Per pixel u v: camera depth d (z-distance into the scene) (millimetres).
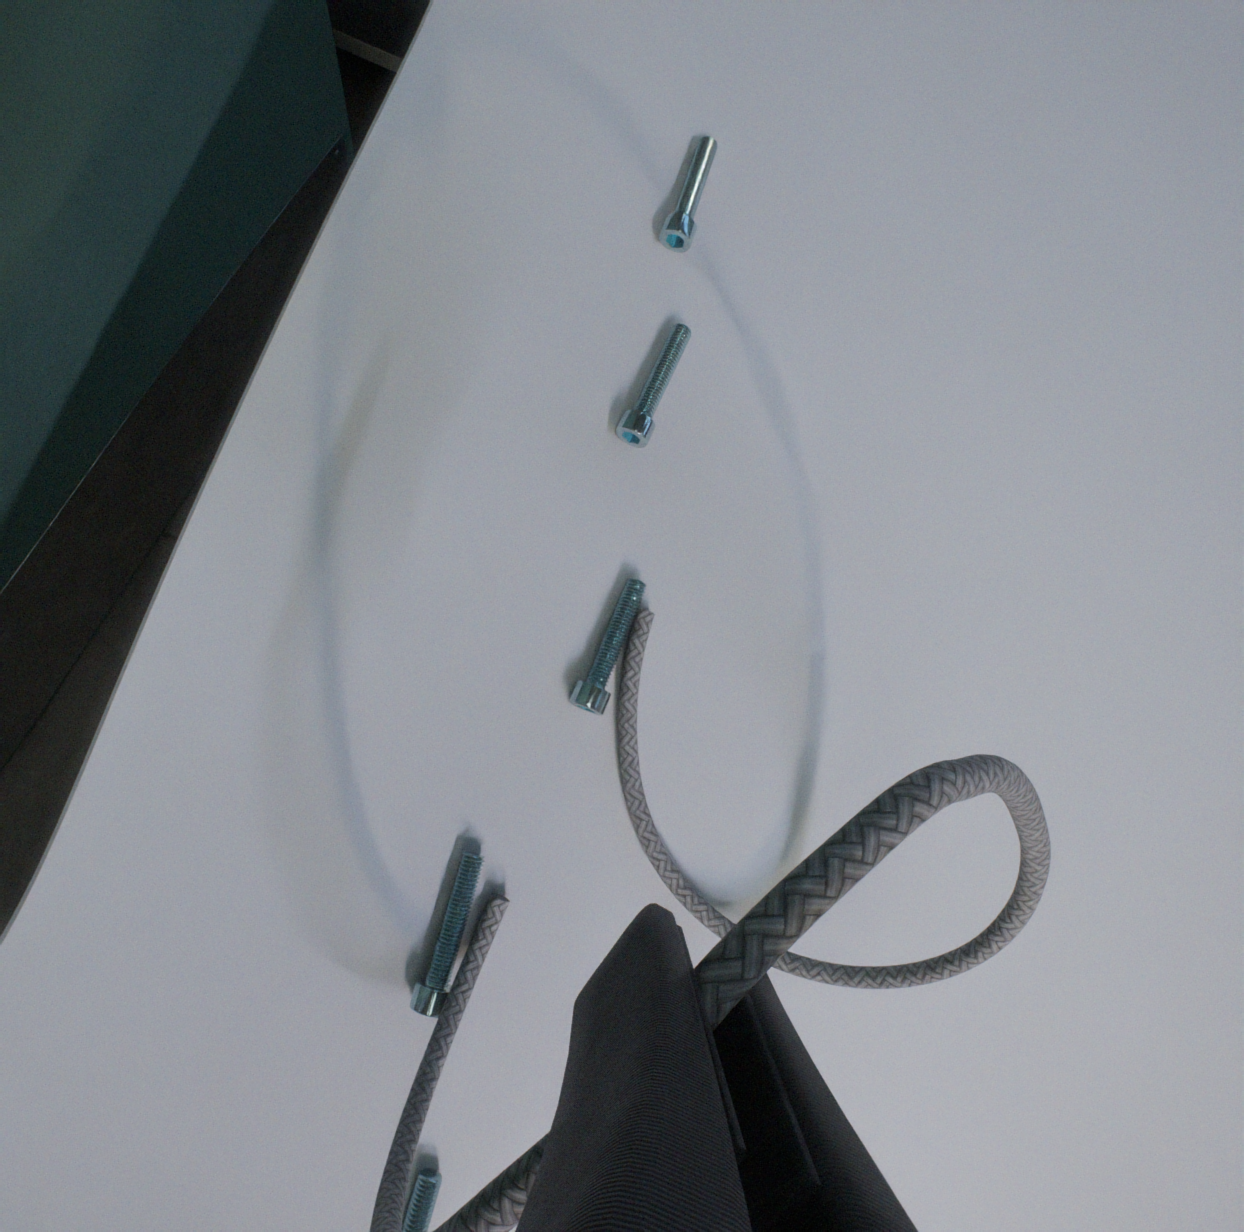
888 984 179
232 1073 178
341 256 210
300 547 198
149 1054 176
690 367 226
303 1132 179
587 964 197
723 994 73
